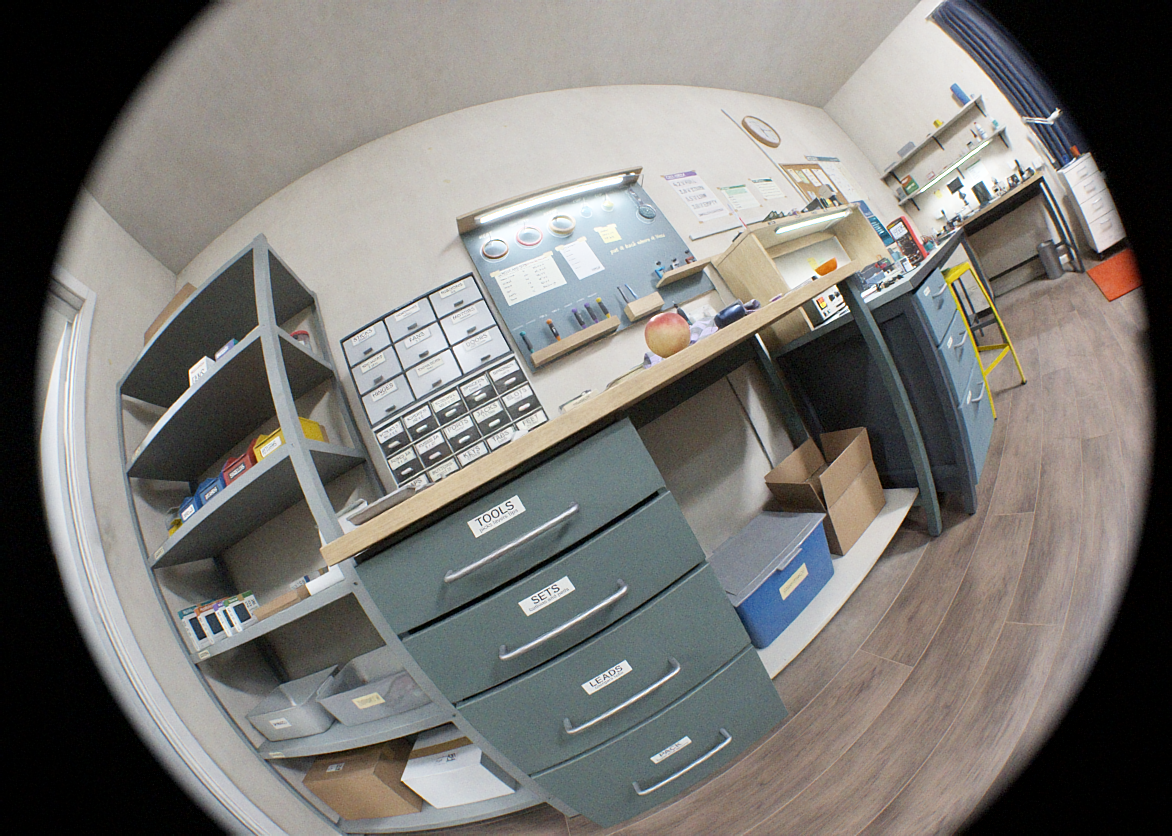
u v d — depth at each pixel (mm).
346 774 412
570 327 1128
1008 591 328
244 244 905
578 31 1030
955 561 571
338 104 811
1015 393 788
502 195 1192
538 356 1040
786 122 1879
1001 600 332
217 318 626
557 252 1170
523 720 403
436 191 1138
